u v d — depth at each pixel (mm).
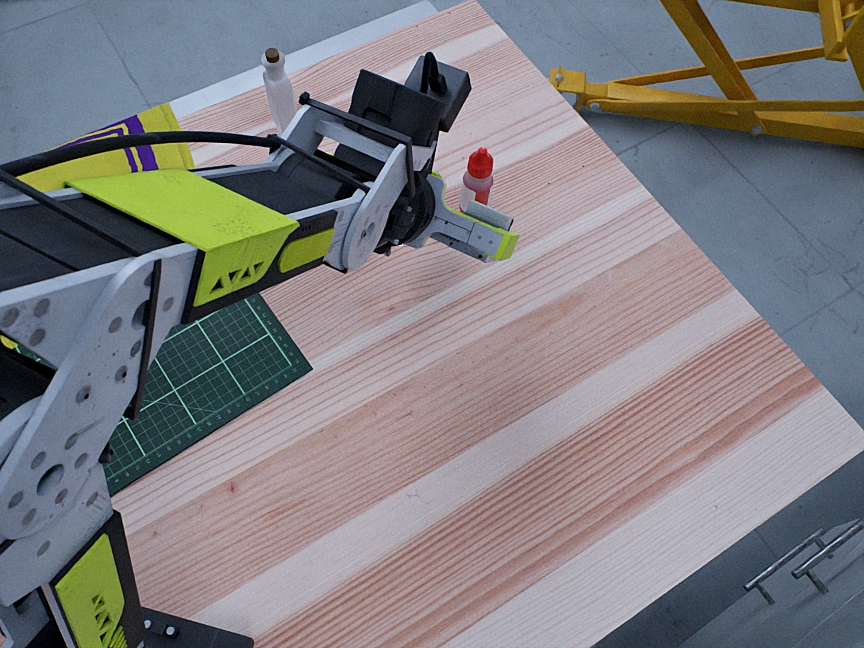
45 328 214
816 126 1796
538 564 604
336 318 699
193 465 631
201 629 559
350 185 435
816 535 1126
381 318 701
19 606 382
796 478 644
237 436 644
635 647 1332
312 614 581
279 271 346
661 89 1832
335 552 603
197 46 1963
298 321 696
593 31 2039
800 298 1674
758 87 1965
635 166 1830
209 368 669
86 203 281
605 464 644
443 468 637
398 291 715
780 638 888
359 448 643
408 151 438
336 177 426
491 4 2074
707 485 638
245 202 338
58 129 1821
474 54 861
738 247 1732
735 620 1140
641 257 742
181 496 619
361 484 629
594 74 1966
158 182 321
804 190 1815
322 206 382
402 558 602
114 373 251
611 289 724
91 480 279
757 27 2069
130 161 773
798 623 898
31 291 205
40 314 209
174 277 260
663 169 1829
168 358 672
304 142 458
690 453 651
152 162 773
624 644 1333
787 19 2088
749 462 649
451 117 538
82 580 297
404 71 845
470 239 571
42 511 247
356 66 846
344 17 2031
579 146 804
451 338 694
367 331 694
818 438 661
